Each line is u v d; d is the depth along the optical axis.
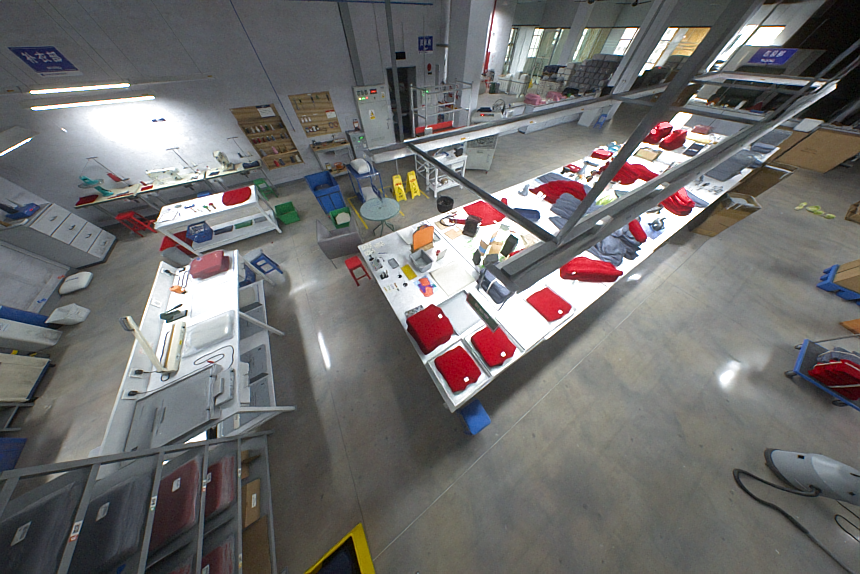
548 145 7.191
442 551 1.629
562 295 2.121
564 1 11.598
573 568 1.574
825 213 4.497
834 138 5.405
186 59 3.386
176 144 3.965
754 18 9.443
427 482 1.877
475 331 1.871
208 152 4.269
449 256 2.495
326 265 3.611
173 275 2.372
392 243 2.653
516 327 1.895
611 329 2.811
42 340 2.642
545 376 2.439
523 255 0.923
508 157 6.552
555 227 2.841
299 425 2.154
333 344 2.705
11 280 2.847
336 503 1.798
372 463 1.962
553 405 2.252
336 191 4.104
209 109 3.879
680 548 1.630
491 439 2.070
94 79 3.097
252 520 1.595
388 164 6.278
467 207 3.156
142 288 3.316
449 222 2.926
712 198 3.288
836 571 1.557
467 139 2.133
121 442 1.369
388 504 1.792
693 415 2.185
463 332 1.838
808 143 5.707
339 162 5.611
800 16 8.652
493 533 1.685
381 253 2.533
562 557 1.606
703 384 2.373
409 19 4.469
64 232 3.320
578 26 11.475
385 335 2.779
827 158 5.581
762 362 2.523
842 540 1.650
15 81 2.817
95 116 3.313
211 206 3.456
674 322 2.871
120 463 1.322
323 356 2.607
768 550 1.621
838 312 2.953
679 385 2.368
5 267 2.853
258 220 4.049
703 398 2.284
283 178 5.313
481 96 12.388
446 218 2.993
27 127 3.083
